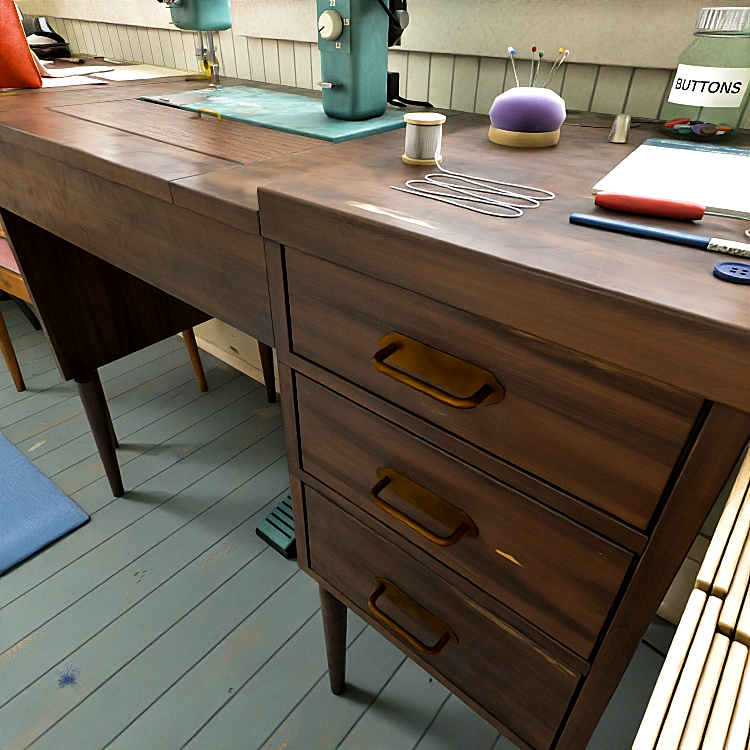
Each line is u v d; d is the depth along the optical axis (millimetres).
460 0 730
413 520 416
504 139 499
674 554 306
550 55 688
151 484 1172
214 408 1391
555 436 325
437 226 321
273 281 439
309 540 609
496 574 418
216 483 1177
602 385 290
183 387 1464
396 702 819
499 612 435
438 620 501
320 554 606
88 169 535
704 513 284
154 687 833
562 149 489
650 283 259
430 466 413
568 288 265
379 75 656
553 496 345
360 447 464
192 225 481
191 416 1363
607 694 394
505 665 464
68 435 1299
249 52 1036
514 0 689
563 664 413
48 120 645
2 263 1102
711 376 240
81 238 650
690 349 241
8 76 806
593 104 696
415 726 793
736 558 188
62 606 940
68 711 806
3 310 1800
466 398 327
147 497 1142
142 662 863
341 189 380
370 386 418
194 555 1026
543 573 384
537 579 390
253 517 1101
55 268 882
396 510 423
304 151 548
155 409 1384
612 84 673
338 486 516
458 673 521
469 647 488
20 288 1100
